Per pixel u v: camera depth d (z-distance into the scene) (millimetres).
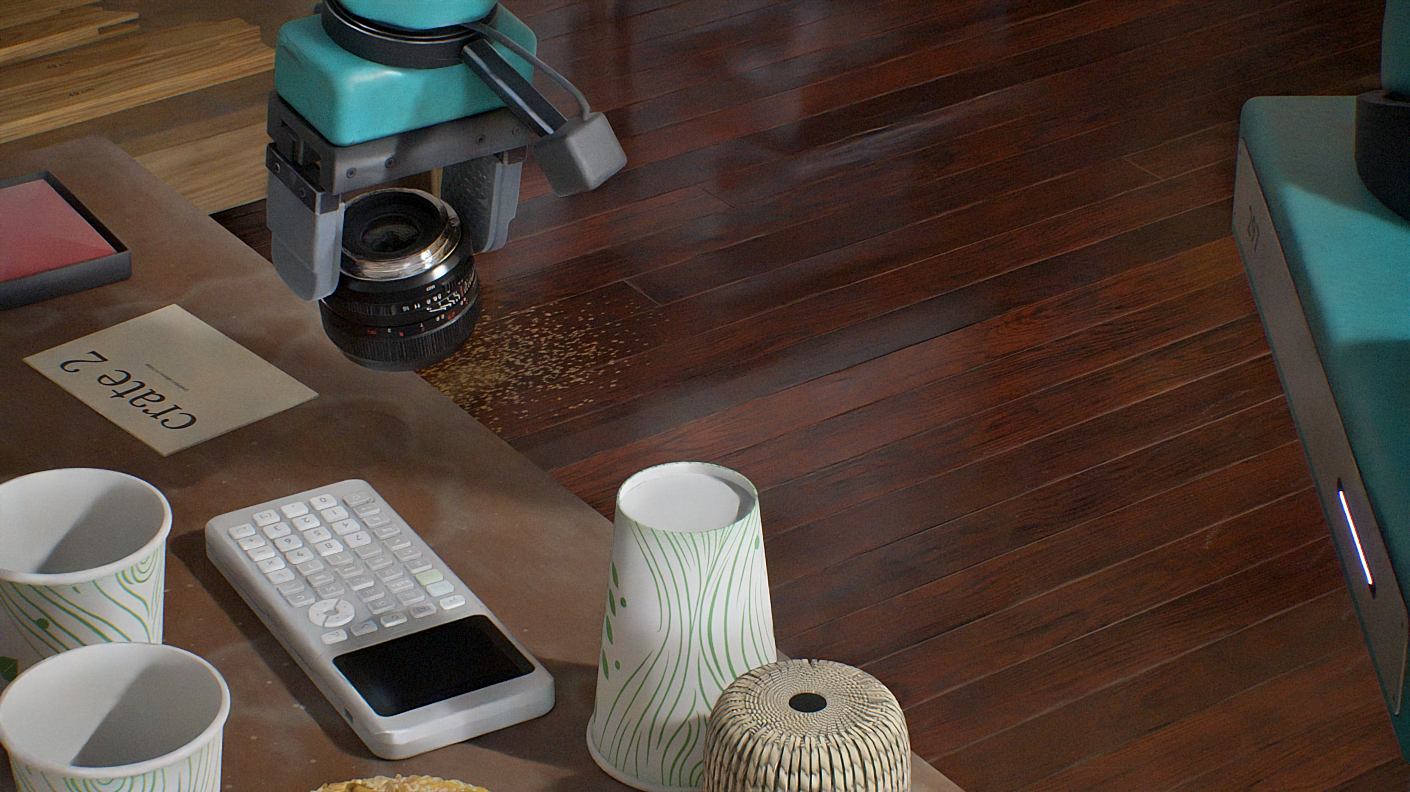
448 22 1344
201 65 3236
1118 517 2972
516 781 1331
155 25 3366
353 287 1411
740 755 1235
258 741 1355
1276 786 2626
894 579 2886
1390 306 1527
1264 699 2728
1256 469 3042
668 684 1304
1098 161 3596
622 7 3963
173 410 1585
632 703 1315
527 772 1336
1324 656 2783
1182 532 2949
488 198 1437
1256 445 3079
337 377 1614
